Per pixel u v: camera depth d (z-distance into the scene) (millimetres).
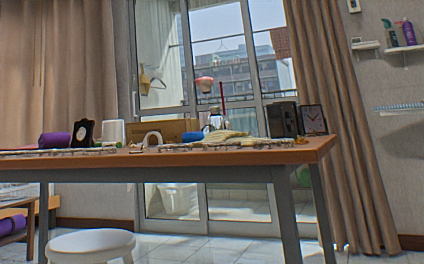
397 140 2430
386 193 2392
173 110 3216
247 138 864
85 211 3352
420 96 2428
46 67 3788
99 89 3485
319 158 620
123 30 3619
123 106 3423
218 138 876
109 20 3542
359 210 2270
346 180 2476
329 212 2466
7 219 2644
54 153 887
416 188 2329
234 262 2272
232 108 3033
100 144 1173
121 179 793
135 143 1172
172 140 1128
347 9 2749
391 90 2508
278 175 653
